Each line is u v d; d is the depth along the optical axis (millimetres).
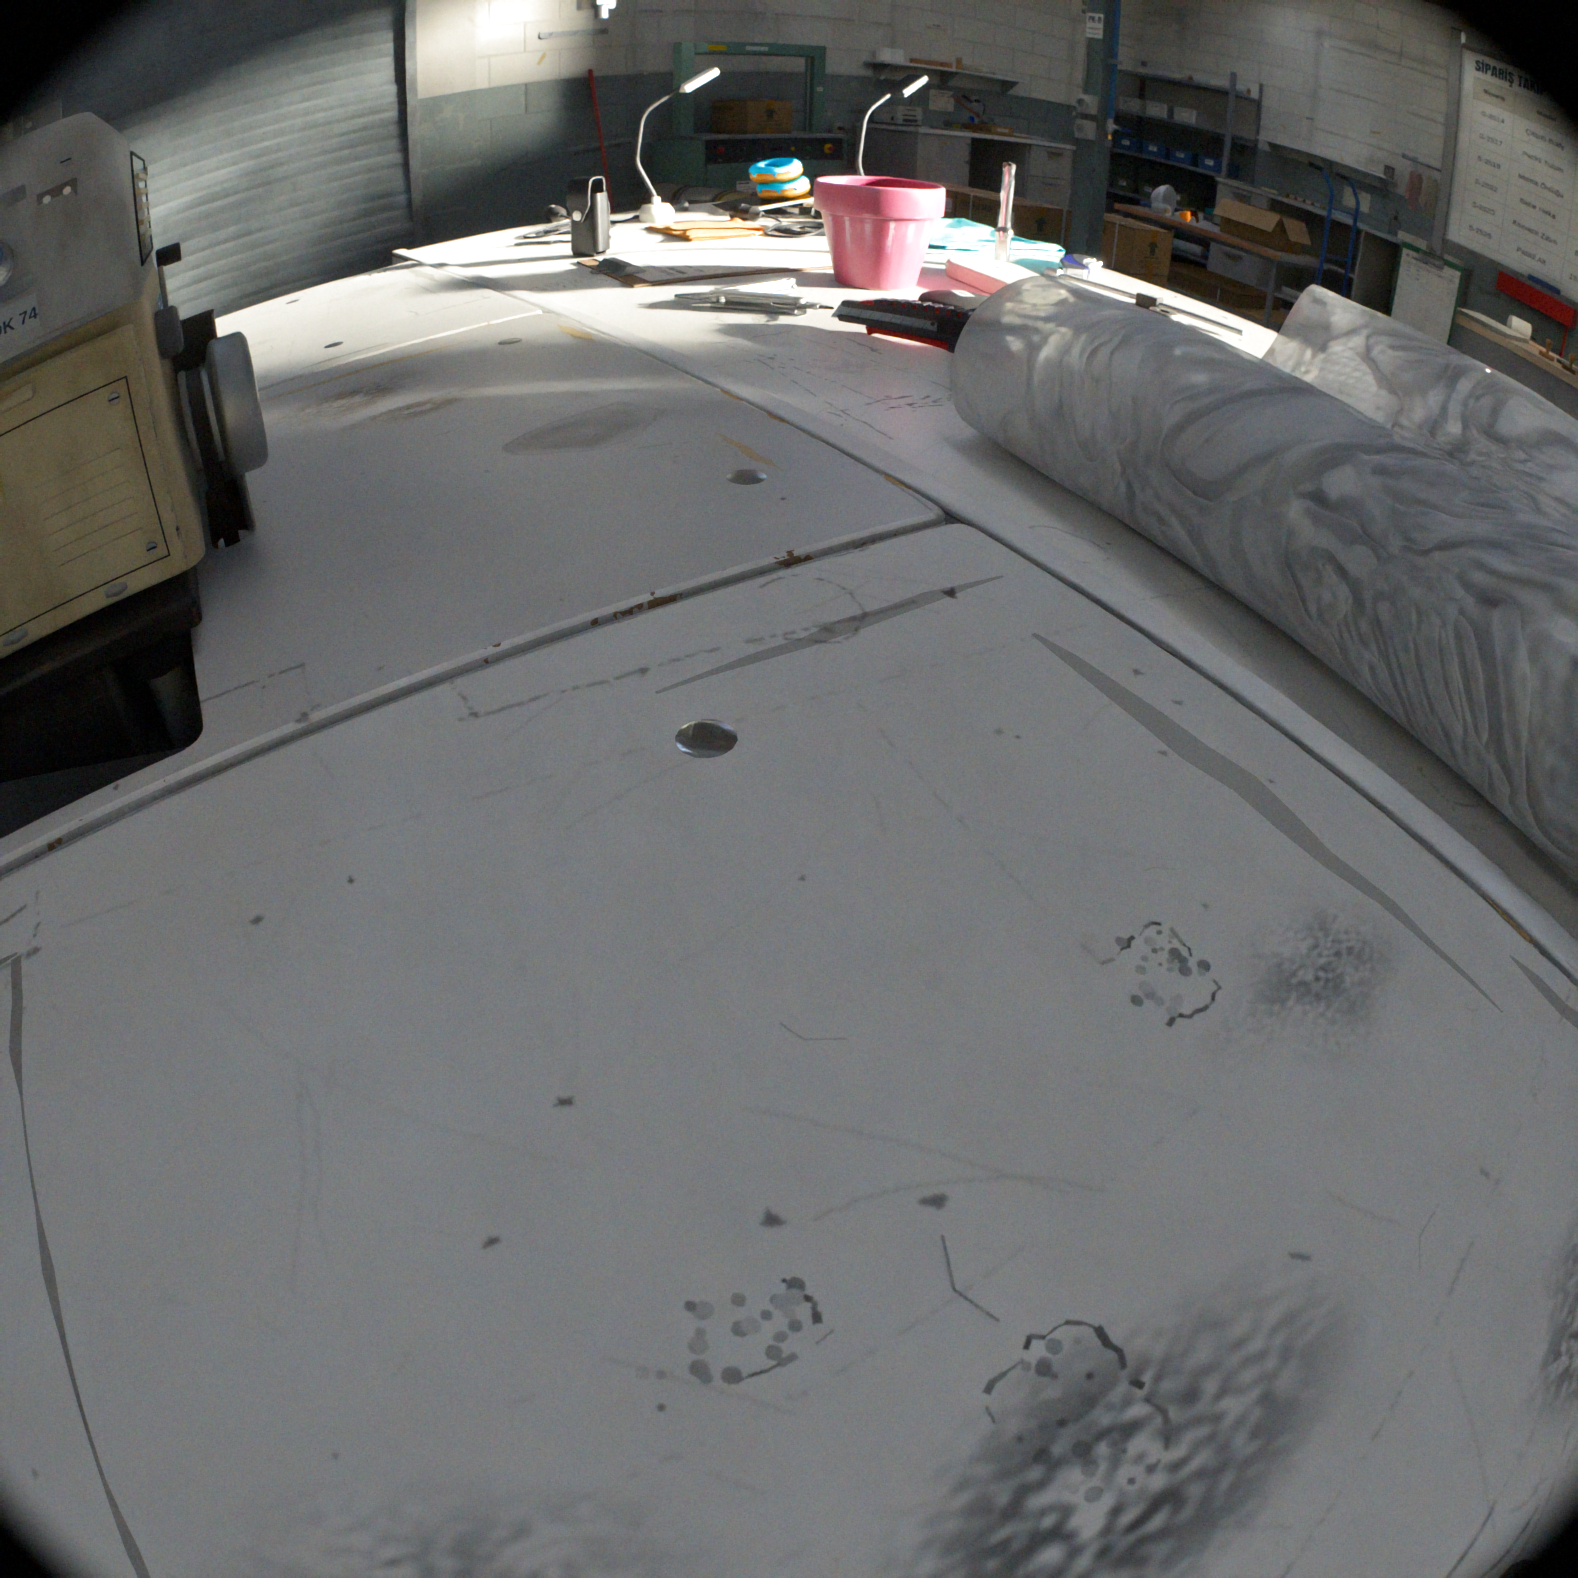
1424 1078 234
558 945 272
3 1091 214
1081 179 2539
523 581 420
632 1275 201
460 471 519
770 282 876
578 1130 229
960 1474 166
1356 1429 161
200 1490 144
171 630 370
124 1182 201
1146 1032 252
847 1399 180
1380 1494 146
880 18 4443
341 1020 248
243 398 381
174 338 325
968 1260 205
